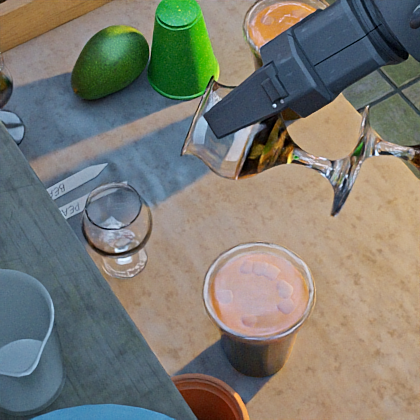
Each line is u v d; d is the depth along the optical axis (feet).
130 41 3.711
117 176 3.656
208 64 3.779
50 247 1.912
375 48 2.106
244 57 3.934
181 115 3.794
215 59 3.916
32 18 3.924
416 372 3.229
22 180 1.994
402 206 3.558
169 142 3.730
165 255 3.478
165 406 1.739
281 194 3.597
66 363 1.786
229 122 2.247
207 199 3.594
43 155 3.713
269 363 3.107
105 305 1.844
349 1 2.112
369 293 3.382
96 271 1.883
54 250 1.908
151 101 3.832
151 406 1.740
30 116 3.809
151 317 3.356
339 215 3.545
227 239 3.506
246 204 3.579
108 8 4.088
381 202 3.569
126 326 1.821
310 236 3.503
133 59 3.718
